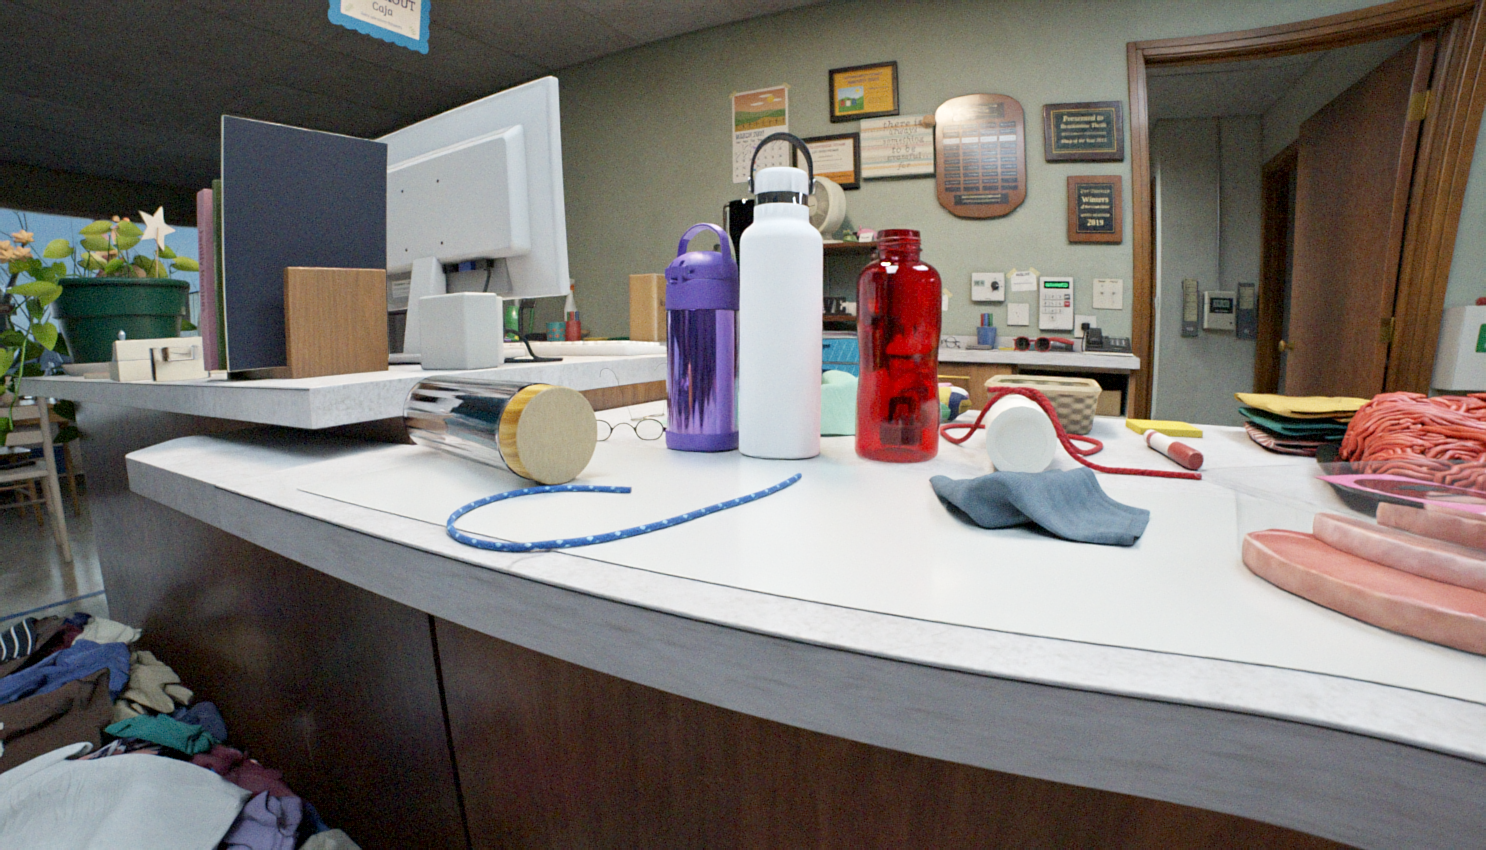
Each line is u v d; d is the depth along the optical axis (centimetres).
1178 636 21.7
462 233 98.6
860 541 34.7
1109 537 32.3
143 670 105.9
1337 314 226.0
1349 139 217.9
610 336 345.6
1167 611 23.9
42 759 73.5
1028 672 20.5
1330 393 230.5
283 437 73.6
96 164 407.0
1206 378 387.0
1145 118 214.8
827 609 26.4
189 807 72.9
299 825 86.0
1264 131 345.5
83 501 371.1
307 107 352.9
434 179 99.5
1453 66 174.1
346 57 292.6
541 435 46.7
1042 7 225.6
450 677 70.5
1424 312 181.6
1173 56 207.2
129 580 135.6
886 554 32.6
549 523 38.5
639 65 315.7
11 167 393.8
